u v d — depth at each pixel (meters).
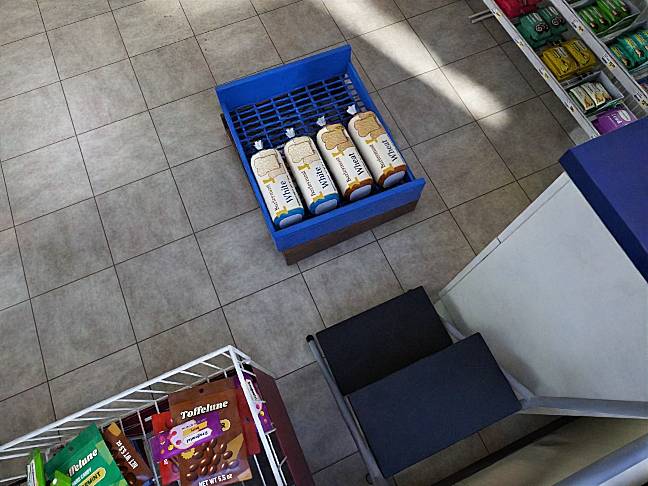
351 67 1.725
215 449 0.818
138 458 0.837
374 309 1.349
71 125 1.867
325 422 1.448
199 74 1.960
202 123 1.868
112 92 1.927
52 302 1.596
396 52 1.999
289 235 1.419
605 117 1.610
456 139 1.833
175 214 1.718
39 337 1.551
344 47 1.677
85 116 1.883
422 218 1.707
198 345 1.539
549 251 0.827
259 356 1.524
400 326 1.330
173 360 1.521
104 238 1.683
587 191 0.679
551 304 0.889
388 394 1.044
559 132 1.843
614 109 1.642
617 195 0.650
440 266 1.637
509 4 1.811
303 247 1.532
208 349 1.534
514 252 0.942
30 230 1.697
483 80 1.941
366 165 1.588
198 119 1.875
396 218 1.707
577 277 0.781
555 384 0.999
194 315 1.576
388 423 1.021
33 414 1.461
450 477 1.367
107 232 1.692
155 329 1.559
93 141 1.838
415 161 1.797
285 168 1.518
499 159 1.798
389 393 1.045
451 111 1.883
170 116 1.881
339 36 2.034
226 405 0.856
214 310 1.582
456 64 1.973
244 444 0.836
